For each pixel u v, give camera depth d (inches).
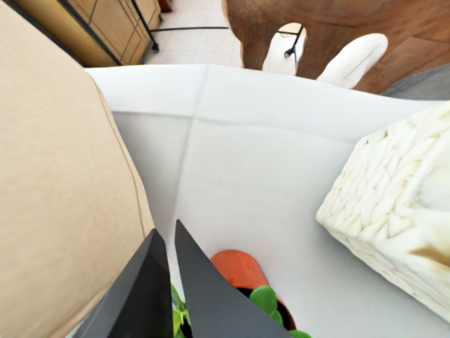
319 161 6.69
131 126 7.61
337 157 6.65
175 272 6.32
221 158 7.01
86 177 2.48
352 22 8.14
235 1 7.15
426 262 2.11
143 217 4.23
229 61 41.67
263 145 6.97
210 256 6.37
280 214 6.45
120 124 7.69
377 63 9.32
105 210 2.71
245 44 10.14
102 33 27.17
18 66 2.29
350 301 5.56
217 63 41.82
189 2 47.99
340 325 5.44
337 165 6.59
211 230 6.55
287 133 7.00
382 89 10.26
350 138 6.75
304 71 12.56
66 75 3.31
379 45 25.53
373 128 6.73
